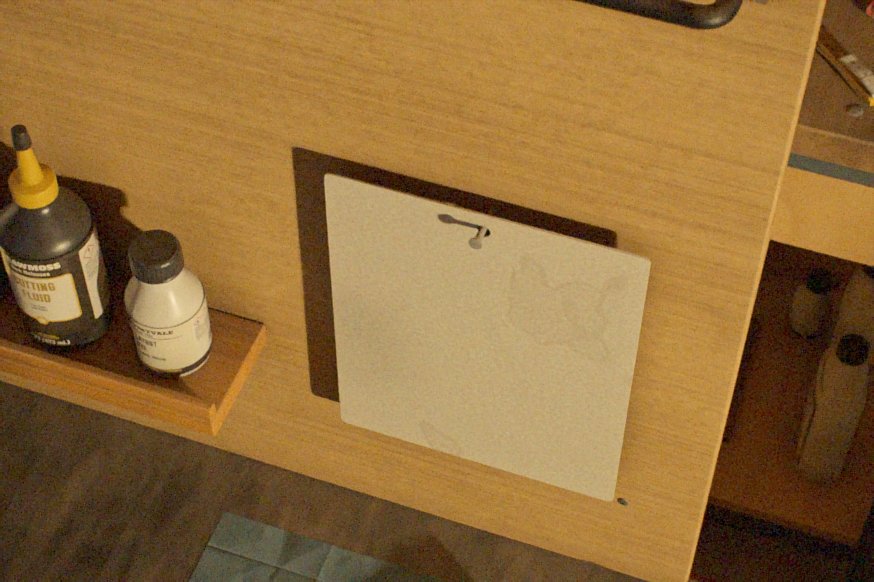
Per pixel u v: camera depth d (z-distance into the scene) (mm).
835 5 1672
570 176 961
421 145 985
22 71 1062
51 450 1340
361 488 1309
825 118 1574
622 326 1019
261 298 1160
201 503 1309
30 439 1346
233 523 1298
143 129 1064
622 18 859
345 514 1304
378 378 1151
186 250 1148
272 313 1169
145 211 1130
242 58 982
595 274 991
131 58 1016
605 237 990
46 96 1073
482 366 1099
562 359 1064
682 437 1113
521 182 979
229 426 1307
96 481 1322
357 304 1096
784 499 2109
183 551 1283
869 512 2014
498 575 1270
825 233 1745
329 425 1255
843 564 2298
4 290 1193
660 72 878
